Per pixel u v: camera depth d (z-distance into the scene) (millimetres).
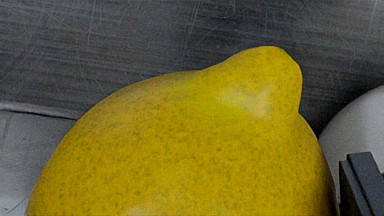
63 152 230
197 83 227
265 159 218
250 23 498
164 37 502
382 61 510
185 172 213
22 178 468
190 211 211
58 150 233
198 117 221
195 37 502
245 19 496
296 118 227
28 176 470
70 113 528
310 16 495
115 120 226
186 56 508
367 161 227
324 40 503
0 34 501
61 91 520
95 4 492
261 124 221
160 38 502
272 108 222
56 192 225
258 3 491
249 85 222
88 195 218
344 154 477
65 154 229
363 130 478
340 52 507
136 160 216
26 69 513
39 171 475
